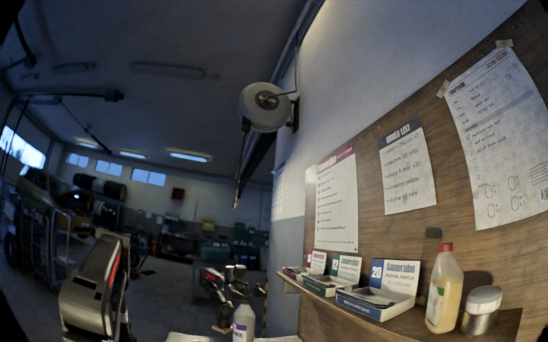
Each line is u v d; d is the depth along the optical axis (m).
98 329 0.078
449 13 0.238
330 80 0.901
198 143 4.524
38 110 2.076
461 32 0.224
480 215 0.190
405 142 0.395
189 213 6.294
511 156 0.140
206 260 2.682
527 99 0.094
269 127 1.205
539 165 0.080
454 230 0.237
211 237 6.306
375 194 0.475
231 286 0.589
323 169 0.785
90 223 3.057
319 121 0.965
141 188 5.874
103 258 0.186
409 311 0.234
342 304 0.330
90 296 0.097
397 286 0.312
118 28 1.313
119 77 2.141
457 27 0.230
